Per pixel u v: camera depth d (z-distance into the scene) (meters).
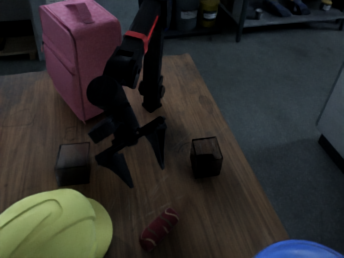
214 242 0.725
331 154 2.010
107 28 0.872
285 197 1.746
